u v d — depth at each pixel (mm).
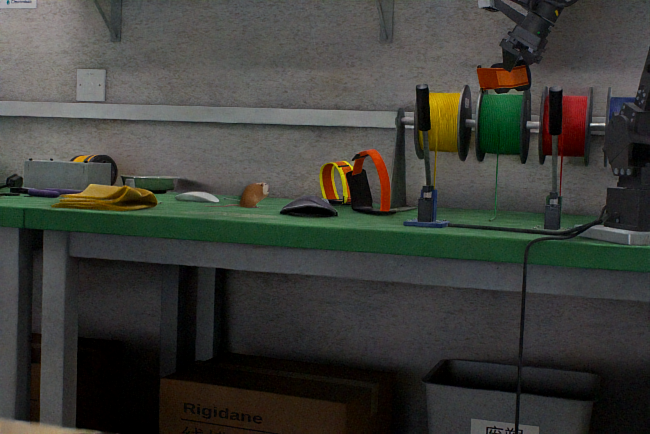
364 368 2495
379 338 2479
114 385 2473
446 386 1904
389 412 2251
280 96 2524
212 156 2589
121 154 2668
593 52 2289
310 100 2500
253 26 2535
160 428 2133
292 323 2547
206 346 2518
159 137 2632
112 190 1929
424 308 2441
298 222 1708
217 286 2519
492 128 2087
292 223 1680
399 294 2458
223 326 2605
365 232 1625
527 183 2350
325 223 1710
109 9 2656
